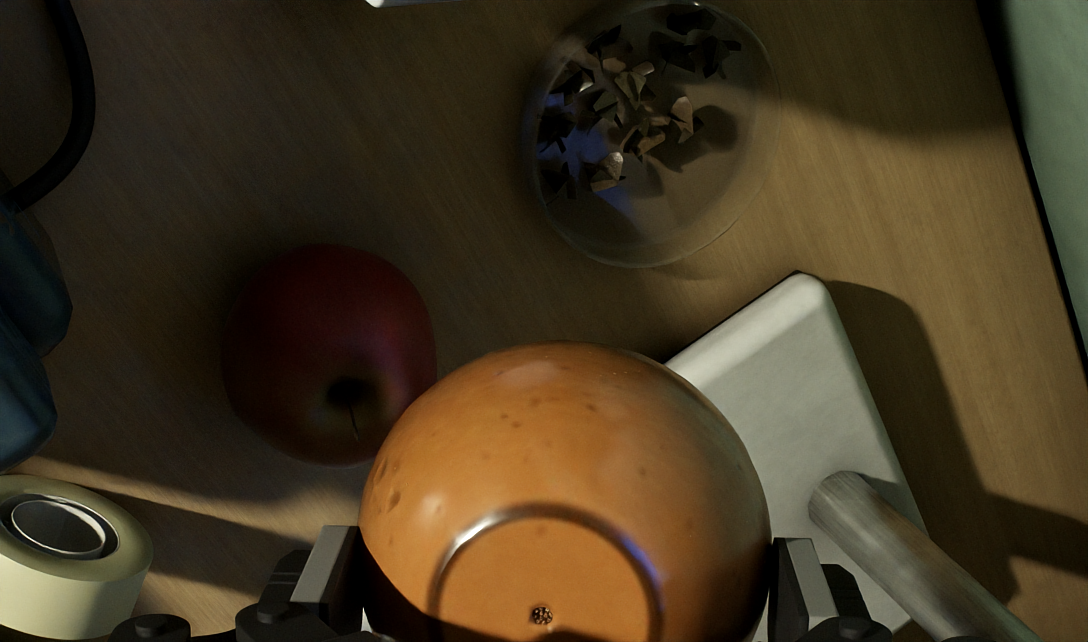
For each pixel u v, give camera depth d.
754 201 0.502
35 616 0.398
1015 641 0.452
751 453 0.517
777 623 0.272
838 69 0.493
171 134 0.413
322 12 0.415
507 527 0.252
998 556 0.631
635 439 0.259
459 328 0.477
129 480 0.453
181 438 0.454
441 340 0.476
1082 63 0.476
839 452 0.533
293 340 0.397
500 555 0.253
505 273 0.475
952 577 0.481
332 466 0.419
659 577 0.252
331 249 0.418
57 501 0.435
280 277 0.408
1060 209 0.549
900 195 0.526
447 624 0.257
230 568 0.481
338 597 0.257
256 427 0.412
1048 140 0.526
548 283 0.483
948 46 0.506
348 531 0.276
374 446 0.415
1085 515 0.643
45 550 0.407
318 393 0.403
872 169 0.516
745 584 0.267
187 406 0.450
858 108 0.502
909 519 0.563
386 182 0.445
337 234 0.446
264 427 0.409
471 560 0.254
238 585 0.485
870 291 0.539
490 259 0.471
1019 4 0.488
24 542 0.407
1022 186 0.547
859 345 0.548
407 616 0.261
